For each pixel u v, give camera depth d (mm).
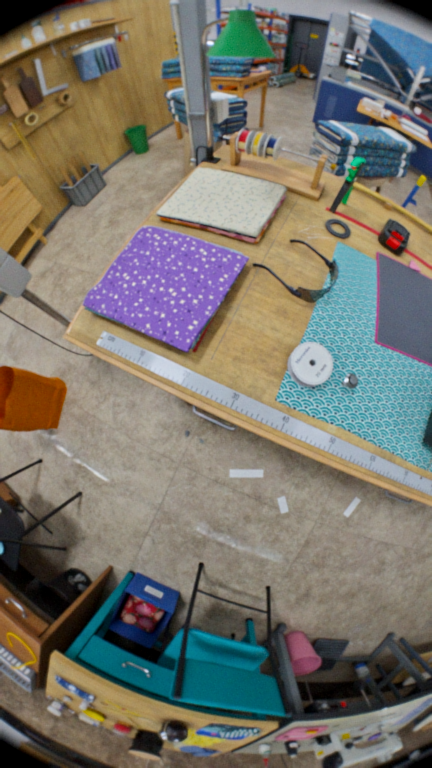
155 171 1578
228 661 593
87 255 1414
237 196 490
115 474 1175
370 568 1062
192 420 1223
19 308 1358
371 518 1121
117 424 1220
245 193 492
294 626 1001
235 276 442
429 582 1004
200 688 334
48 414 1123
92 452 1194
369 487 1153
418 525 1097
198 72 266
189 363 447
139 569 1080
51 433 1209
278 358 448
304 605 1032
